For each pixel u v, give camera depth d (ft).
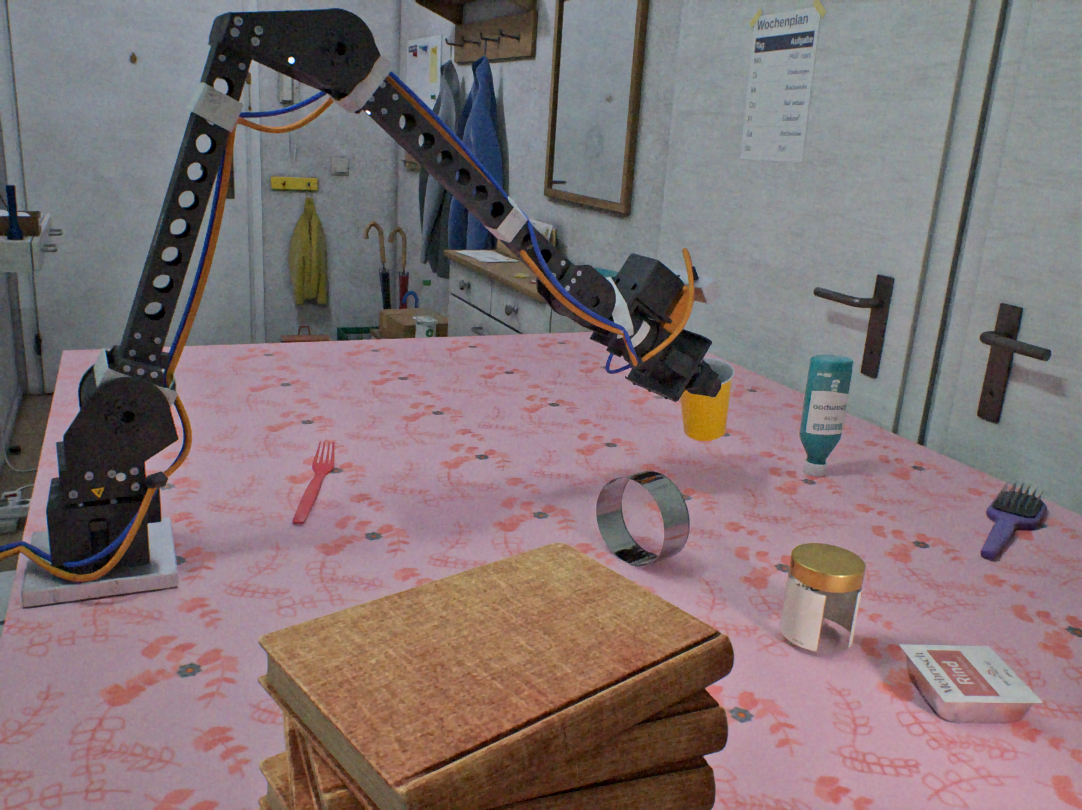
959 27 4.927
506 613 1.674
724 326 7.013
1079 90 4.343
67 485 2.741
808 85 6.007
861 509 3.887
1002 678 2.542
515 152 10.669
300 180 14.484
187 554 3.109
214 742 2.207
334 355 5.749
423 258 12.238
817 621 2.712
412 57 13.906
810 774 2.238
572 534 3.460
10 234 8.078
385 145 14.938
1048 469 4.612
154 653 2.544
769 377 6.561
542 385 5.403
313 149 14.483
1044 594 3.243
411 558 3.187
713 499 3.885
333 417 4.591
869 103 5.540
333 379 5.236
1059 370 4.524
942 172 5.120
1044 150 4.524
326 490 3.707
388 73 2.879
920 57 5.174
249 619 2.743
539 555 1.907
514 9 10.440
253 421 4.454
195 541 3.204
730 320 6.939
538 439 4.475
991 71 4.848
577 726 1.404
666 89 7.712
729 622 2.911
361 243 15.230
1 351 11.978
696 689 1.596
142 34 12.980
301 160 14.454
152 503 2.936
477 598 1.720
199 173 13.804
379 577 3.042
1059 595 3.243
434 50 12.883
